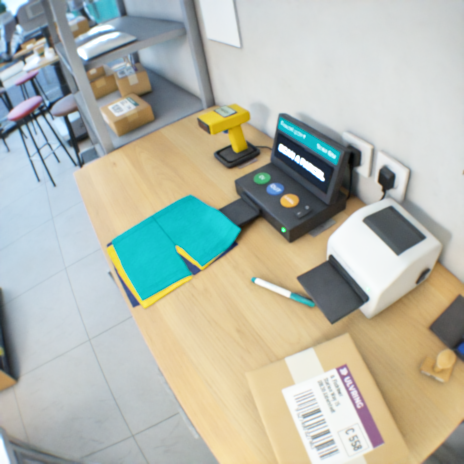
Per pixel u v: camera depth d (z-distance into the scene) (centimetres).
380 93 58.7
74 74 93.1
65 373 154.6
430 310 58.8
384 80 55.9
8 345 168.7
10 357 162.7
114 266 78.4
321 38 63.4
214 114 89.1
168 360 60.8
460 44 37.3
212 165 99.4
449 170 53.1
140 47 101.7
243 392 54.9
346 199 78.1
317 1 57.2
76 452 123.6
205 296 69.7
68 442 127.2
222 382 56.7
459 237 57.7
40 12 227.1
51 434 129.9
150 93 150.8
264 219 81.9
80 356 161.3
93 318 177.3
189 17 100.1
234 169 96.6
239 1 78.2
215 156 100.3
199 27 104.8
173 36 105.2
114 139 125.1
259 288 69.2
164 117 130.1
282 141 82.3
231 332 63.4
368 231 58.6
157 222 85.3
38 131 371.1
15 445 65.7
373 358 55.0
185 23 103.0
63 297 189.9
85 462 95.9
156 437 129.1
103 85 157.7
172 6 112.1
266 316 64.7
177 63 139.2
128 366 155.5
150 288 71.8
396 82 53.7
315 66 70.4
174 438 128.3
